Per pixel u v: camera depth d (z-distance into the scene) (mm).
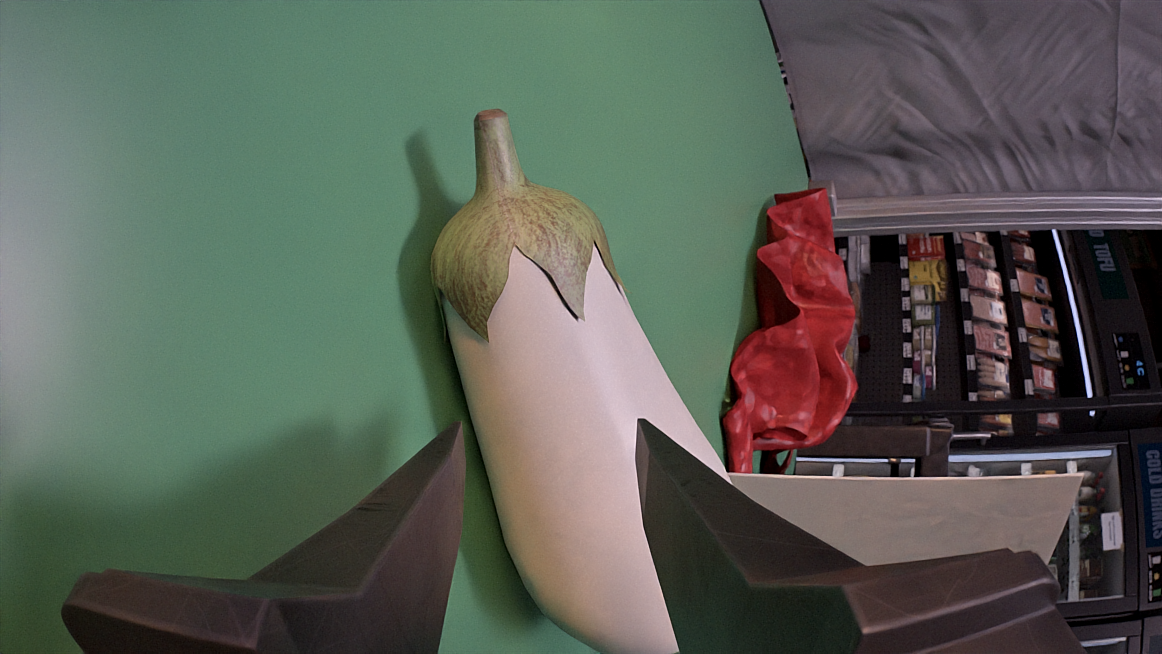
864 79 713
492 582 199
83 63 81
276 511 127
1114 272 1693
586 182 265
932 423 1032
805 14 662
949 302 2629
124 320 95
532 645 218
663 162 345
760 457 534
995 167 741
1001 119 666
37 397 77
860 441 1031
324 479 142
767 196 585
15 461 71
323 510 140
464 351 165
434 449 108
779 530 82
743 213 498
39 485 75
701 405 391
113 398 93
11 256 71
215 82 112
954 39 622
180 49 102
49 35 71
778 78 697
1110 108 573
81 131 83
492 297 153
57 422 80
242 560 117
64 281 83
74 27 76
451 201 188
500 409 163
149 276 101
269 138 127
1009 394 2236
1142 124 562
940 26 614
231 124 117
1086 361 1710
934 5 588
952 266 2625
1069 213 676
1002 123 670
